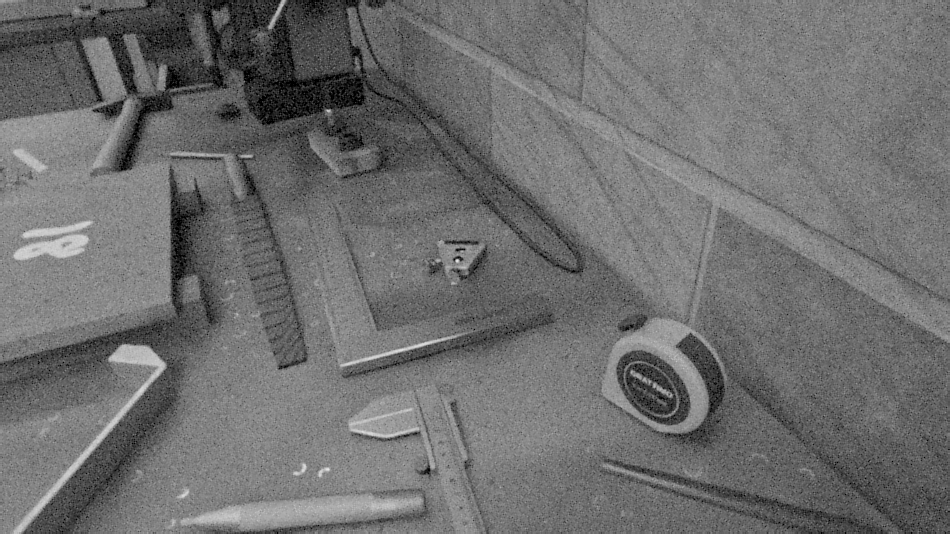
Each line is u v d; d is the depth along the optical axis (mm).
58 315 452
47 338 437
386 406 414
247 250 588
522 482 366
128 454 395
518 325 482
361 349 456
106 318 448
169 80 2253
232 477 376
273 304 517
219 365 465
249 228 623
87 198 622
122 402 435
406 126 894
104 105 970
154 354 437
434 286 543
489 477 369
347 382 444
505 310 490
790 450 378
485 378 442
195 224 660
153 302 462
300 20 881
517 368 450
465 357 462
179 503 362
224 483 373
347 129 819
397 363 459
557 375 442
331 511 339
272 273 555
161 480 377
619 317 496
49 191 640
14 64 2653
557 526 340
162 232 555
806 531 183
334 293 529
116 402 435
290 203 694
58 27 1141
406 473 374
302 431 406
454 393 430
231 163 731
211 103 1024
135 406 398
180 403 432
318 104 950
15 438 410
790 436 387
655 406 380
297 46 896
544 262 570
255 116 936
